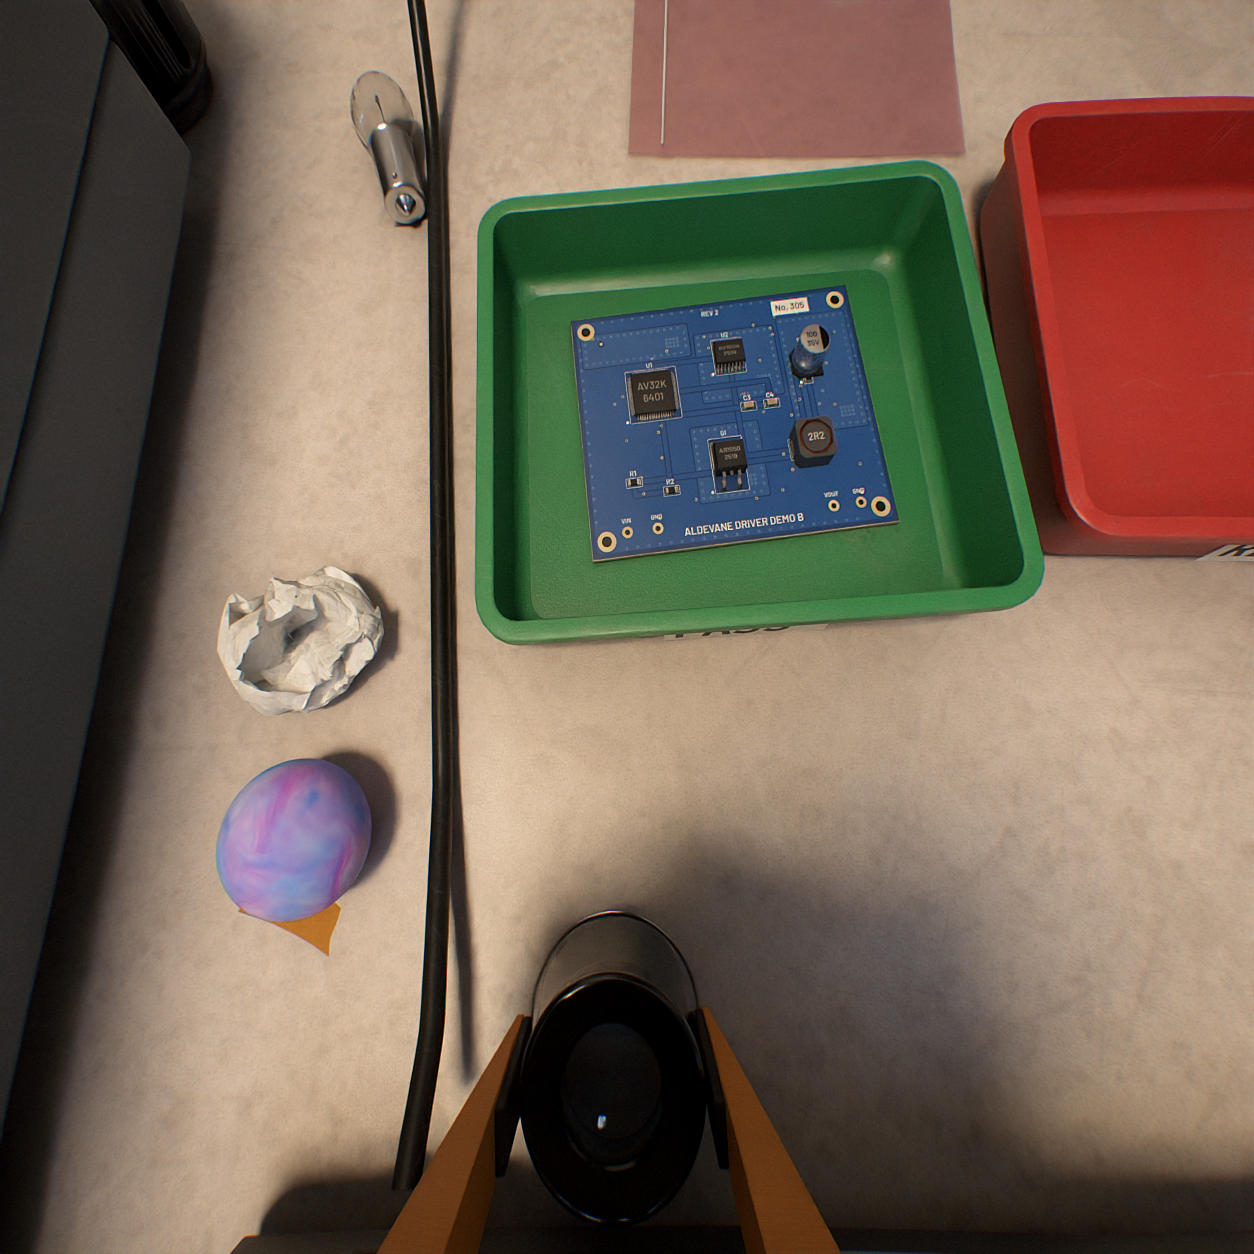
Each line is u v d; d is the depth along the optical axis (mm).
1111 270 194
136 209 178
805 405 184
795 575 173
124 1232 144
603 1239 128
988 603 144
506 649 174
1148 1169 140
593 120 221
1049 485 161
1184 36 220
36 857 143
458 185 216
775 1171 90
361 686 173
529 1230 131
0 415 138
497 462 163
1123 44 220
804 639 172
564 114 222
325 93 228
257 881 128
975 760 162
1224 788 159
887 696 167
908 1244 126
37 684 144
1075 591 173
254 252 212
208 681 175
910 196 181
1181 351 186
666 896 157
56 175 154
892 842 158
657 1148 109
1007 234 183
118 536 167
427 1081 125
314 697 162
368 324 203
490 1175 105
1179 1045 145
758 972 152
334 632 168
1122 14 223
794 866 157
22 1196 146
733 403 185
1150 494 176
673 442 182
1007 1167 141
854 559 174
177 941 158
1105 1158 141
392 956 155
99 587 161
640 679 171
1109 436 181
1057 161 190
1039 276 165
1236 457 177
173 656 177
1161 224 198
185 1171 146
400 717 170
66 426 153
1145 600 171
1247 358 185
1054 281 194
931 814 159
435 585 171
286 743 170
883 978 150
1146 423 181
